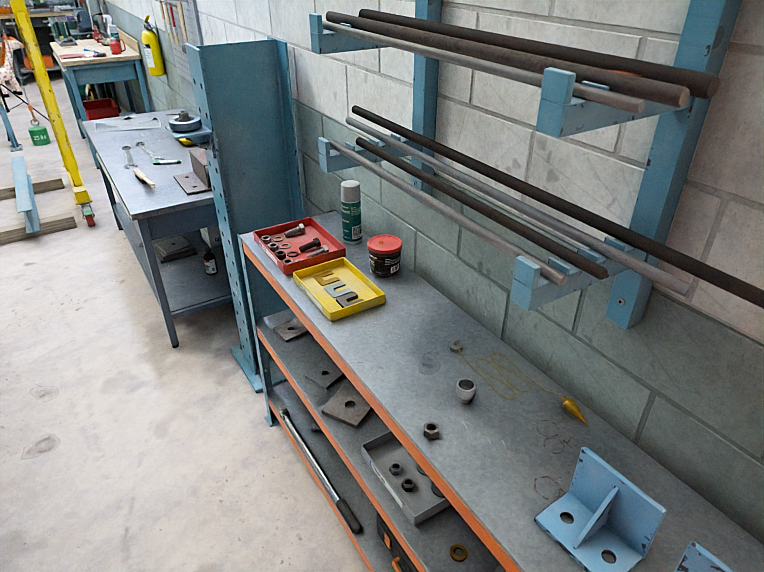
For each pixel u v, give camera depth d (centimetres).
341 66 169.7
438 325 140.1
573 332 117.2
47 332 280.4
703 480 99.3
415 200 147.7
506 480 100.1
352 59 162.7
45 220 370.9
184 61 329.9
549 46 82.9
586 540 89.1
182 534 185.6
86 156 505.8
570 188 106.1
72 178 372.0
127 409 234.7
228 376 252.4
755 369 85.1
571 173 104.8
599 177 99.6
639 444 110.0
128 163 275.1
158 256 303.1
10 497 197.8
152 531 186.5
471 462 103.5
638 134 90.5
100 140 308.5
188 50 184.6
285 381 249.1
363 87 162.0
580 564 86.2
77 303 302.6
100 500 196.8
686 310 92.3
